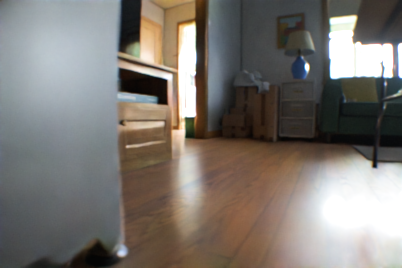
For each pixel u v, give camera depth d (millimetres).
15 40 189
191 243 457
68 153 277
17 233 192
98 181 347
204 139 2569
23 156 207
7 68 184
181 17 4063
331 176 975
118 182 414
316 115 2751
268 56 3352
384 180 880
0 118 179
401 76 2392
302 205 656
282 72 3268
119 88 1446
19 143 202
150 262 389
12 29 184
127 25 1227
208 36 2559
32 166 218
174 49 4179
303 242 453
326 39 2934
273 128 2329
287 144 2145
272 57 3324
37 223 221
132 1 1244
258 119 2627
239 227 527
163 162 1275
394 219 523
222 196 737
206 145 2035
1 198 178
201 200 701
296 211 614
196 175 998
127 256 403
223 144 2116
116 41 395
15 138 197
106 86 368
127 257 400
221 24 2865
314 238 467
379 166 1146
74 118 289
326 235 476
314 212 603
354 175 980
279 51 3268
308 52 2555
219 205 662
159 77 1366
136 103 1092
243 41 3525
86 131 316
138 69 1093
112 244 385
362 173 1011
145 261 391
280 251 424
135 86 1469
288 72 3227
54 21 241
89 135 324
